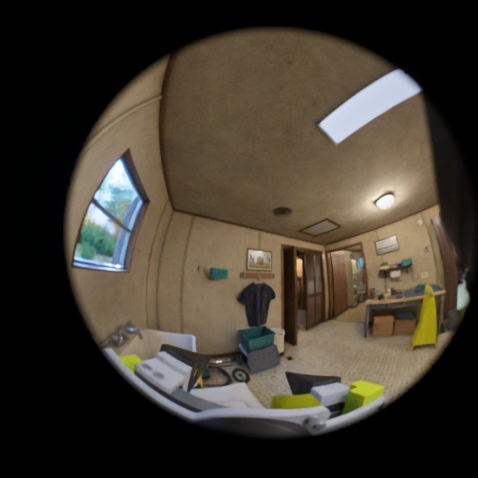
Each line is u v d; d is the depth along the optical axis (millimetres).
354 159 743
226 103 392
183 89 217
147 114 196
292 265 2141
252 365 880
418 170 551
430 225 990
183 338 526
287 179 1059
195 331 1061
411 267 1262
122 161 243
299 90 332
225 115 468
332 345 1308
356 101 283
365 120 373
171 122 390
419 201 984
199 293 1317
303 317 2466
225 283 1580
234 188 1164
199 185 1060
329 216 1733
